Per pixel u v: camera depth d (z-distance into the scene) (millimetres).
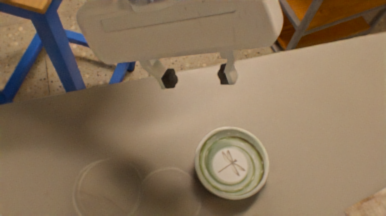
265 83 556
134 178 480
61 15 1675
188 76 551
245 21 318
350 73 574
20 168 475
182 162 494
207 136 487
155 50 373
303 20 1374
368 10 1511
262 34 320
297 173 499
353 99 555
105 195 468
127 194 470
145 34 364
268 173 496
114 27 375
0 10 732
